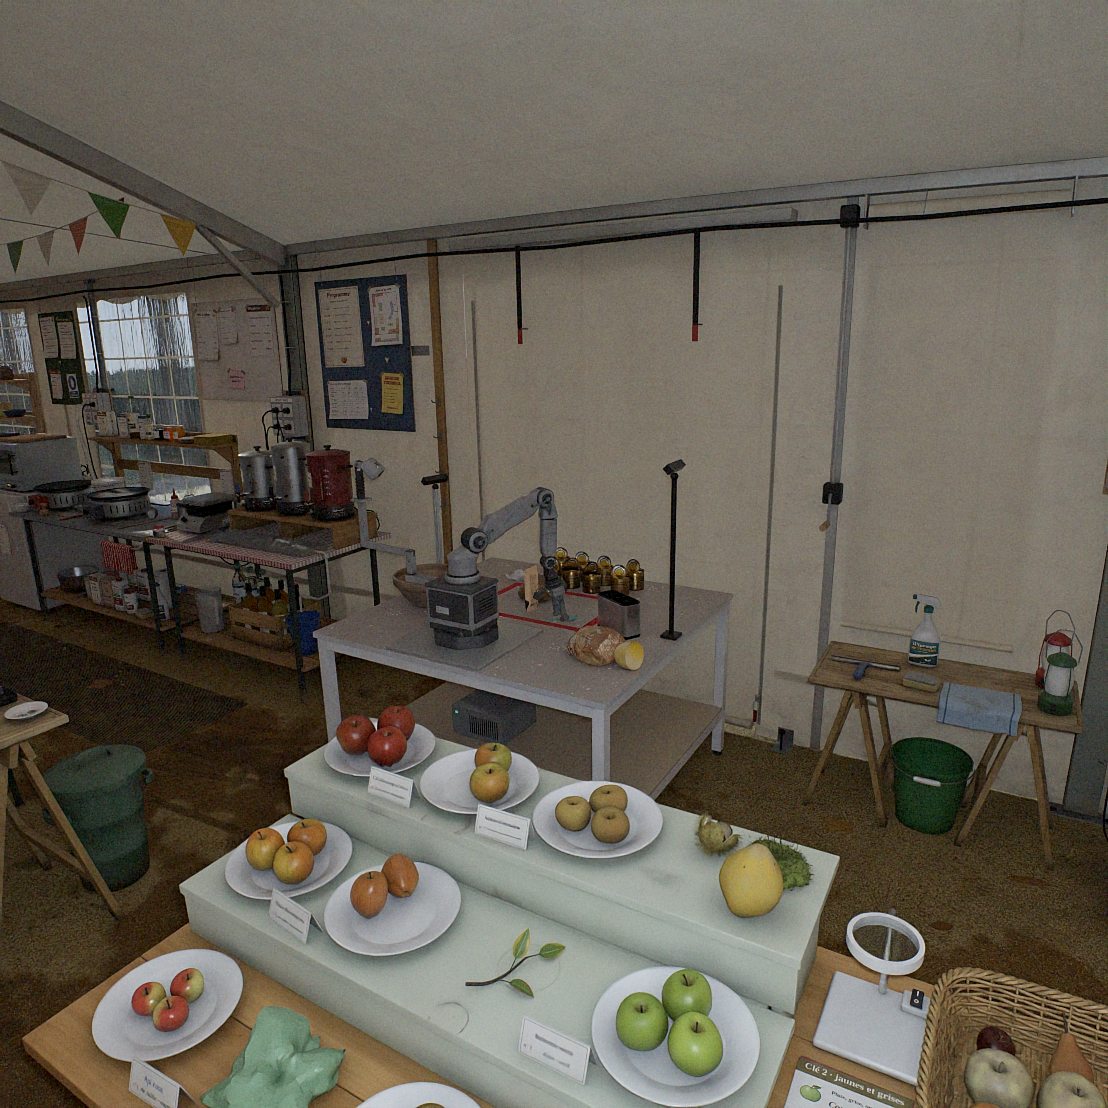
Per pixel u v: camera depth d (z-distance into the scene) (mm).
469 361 3877
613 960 1162
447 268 3821
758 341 3136
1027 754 2964
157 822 2968
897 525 3008
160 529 4244
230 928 1291
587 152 2847
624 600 2829
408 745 1603
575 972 1141
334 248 4088
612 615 2790
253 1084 1018
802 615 3302
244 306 4594
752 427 3229
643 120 2591
